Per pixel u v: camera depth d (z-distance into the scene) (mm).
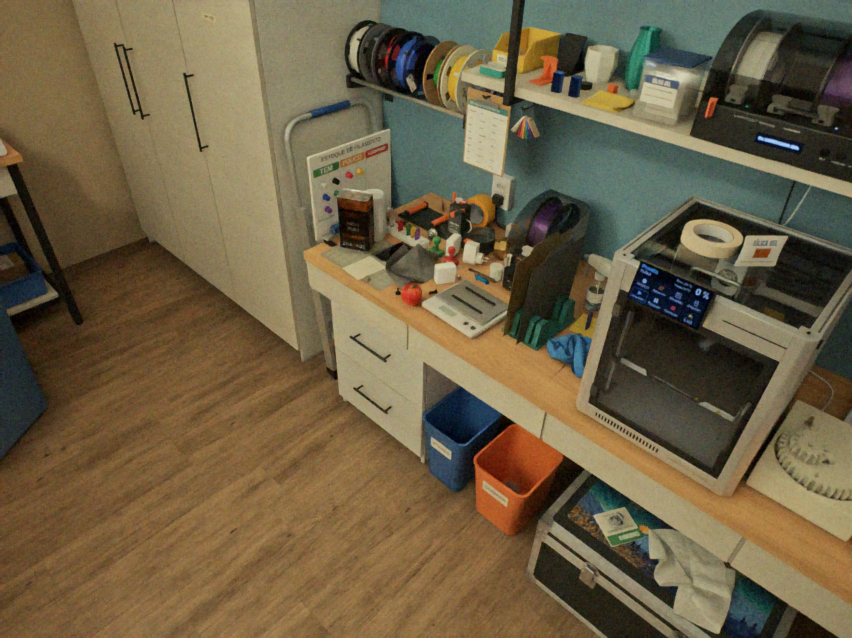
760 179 1535
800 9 1324
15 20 2675
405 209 2302
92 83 3014
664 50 1383
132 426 2430
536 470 2146
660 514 1410
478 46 1959
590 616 1796
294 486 2217
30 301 2829
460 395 2243
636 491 1432
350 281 1916
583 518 1760
